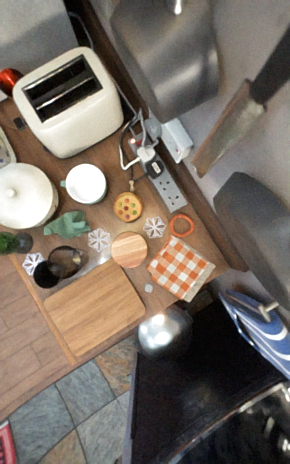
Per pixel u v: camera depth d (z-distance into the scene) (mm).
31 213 681
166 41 247
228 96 350
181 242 794
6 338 1676
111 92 632
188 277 783
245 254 410
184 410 860
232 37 292
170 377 1081
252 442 752
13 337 1676
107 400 1659
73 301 769
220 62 329
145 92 310
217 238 742
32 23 670
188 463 749
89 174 782
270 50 258
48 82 641
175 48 249
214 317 1384
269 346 619
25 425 1654
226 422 754
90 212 802
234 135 256
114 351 1673
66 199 804
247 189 313
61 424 1653
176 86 271
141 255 668
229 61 313
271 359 675
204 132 480
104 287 771
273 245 281
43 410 1657
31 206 676
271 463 751
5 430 1648
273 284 332
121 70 711
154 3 244
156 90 270
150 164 753
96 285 771
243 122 233
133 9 252
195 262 786
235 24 283
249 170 407
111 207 803
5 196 672
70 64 628
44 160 810
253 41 270
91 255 796
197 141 533
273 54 168
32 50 717
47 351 1672
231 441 752
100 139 791
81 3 738
